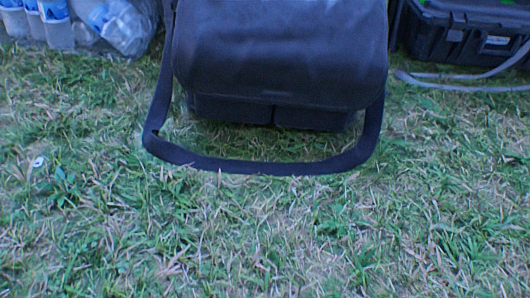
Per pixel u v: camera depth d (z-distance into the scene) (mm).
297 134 822
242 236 628
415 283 578
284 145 784
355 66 700
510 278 623
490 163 838
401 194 739
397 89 1012
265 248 616
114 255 560
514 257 655
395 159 801
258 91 734
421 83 1065
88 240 562
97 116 815
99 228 594
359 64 700
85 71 916
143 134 784
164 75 817
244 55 681
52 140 747
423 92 1034
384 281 595
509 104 1000
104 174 696
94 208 620
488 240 662
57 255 569
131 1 1220
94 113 821
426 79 1089
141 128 801
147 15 1205
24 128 764
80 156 723
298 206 689
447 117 956
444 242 649
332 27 694
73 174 666
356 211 695
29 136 749
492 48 1121
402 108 964
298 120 795
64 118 776
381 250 637
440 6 1041
